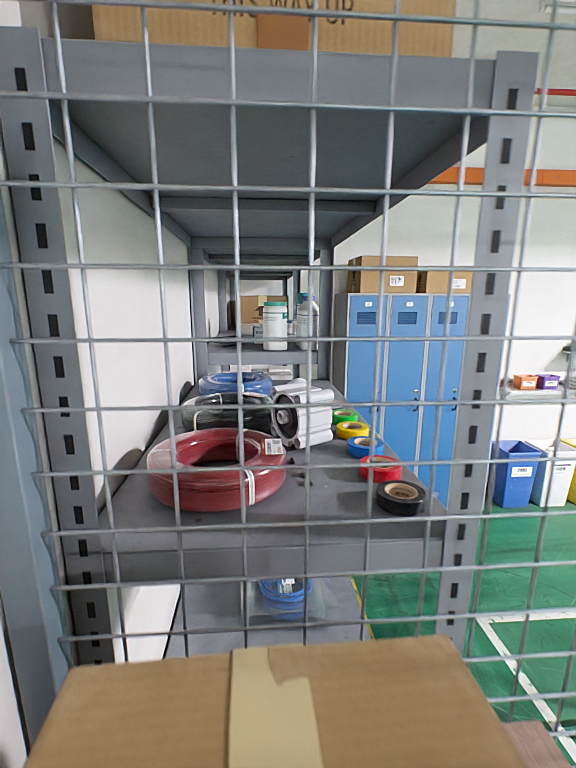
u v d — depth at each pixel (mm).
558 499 3277
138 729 211
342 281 3064
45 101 302
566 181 2944
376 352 289
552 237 3106
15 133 305
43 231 322
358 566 422
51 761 197
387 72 317
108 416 522
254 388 979
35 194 316
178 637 828
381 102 321
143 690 232
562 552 2688
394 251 3041
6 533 283
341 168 563
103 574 399
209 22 344
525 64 321
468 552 426
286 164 546
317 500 503
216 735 208
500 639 1995
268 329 1296
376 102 321
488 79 323
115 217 560
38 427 356
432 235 3035
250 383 982
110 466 527
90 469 372
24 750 328
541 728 356
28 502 283
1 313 256
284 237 1171
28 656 308
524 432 3482
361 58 313
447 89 323
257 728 211
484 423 392
